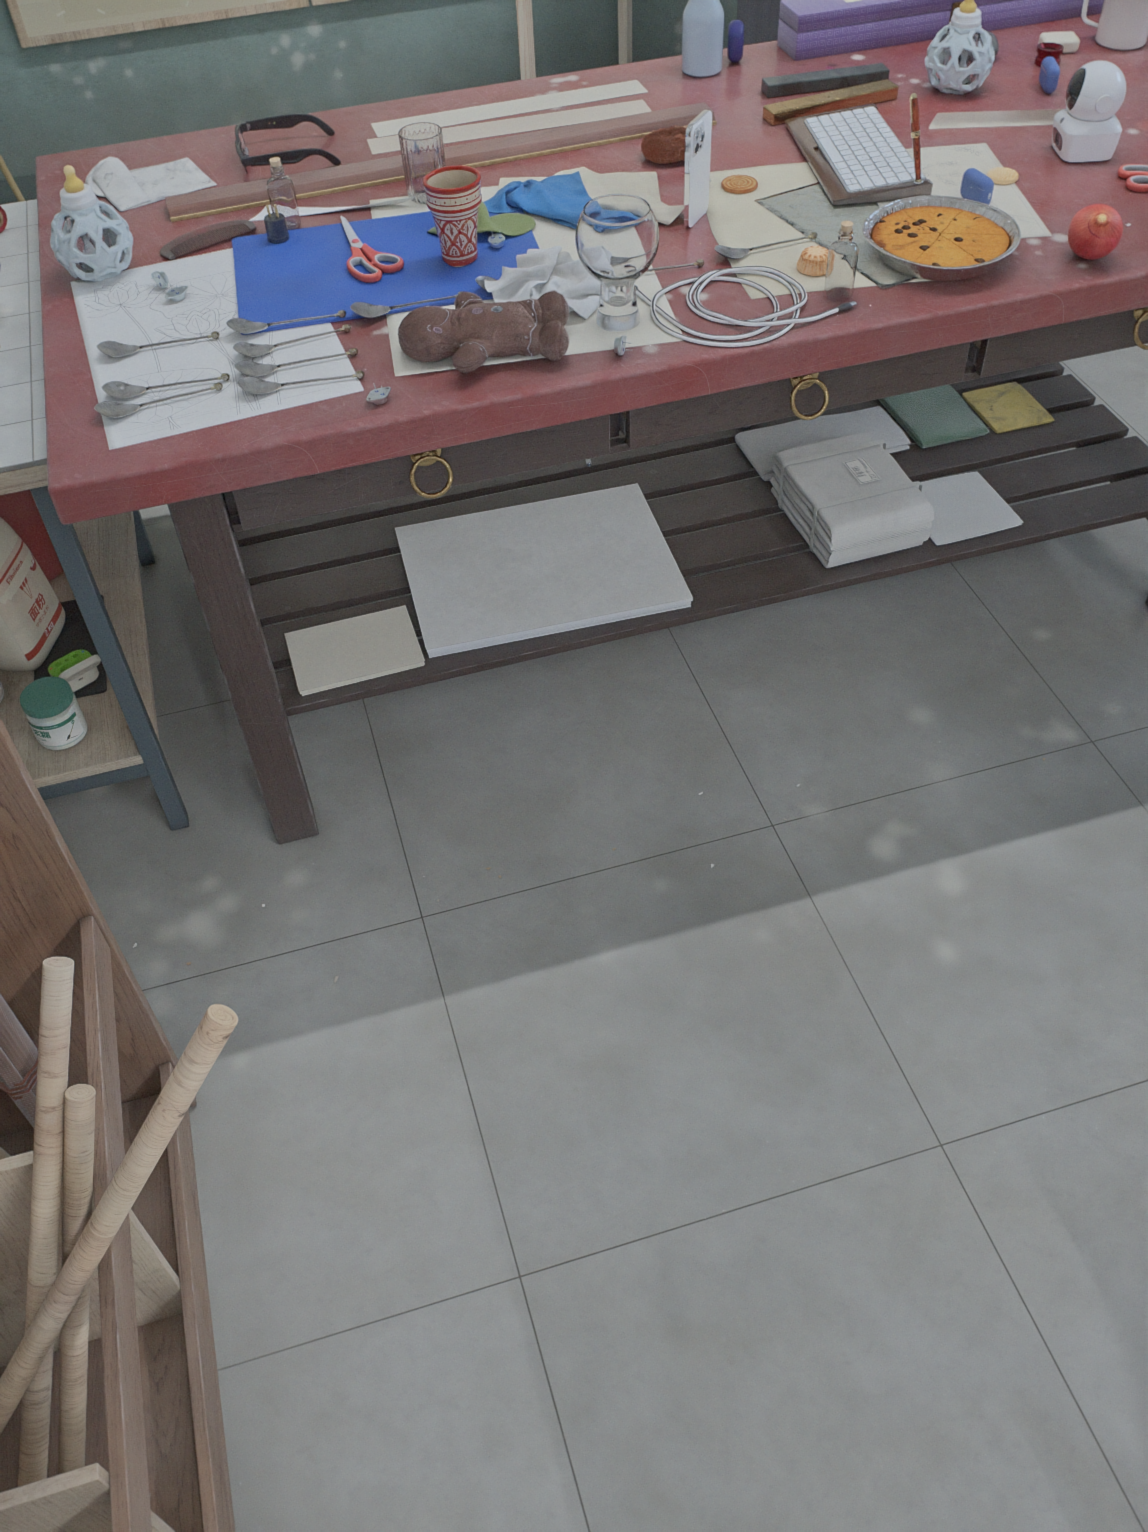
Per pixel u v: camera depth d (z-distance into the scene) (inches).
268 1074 74.86
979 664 95.12
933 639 97.10
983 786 87.27
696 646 97.61
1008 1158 69.68
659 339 67.11
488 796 88.43
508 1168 70.44
